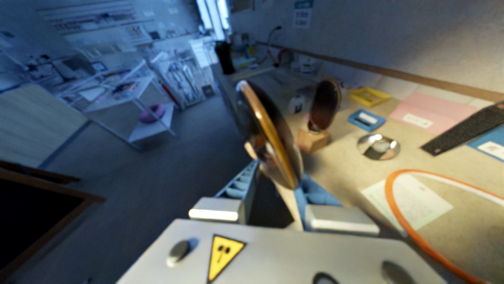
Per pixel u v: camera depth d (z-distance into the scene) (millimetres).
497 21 239
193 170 1199
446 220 189
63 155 1635
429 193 215
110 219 972
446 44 297
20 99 1532
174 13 4283
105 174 1308
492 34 247
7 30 2912
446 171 237
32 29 3391
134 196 1085
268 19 897
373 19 396
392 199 205
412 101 319
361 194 228
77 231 941
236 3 1272
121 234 888
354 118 358
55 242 906
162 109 1635
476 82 281
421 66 344
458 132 218
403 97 399
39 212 842
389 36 378
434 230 183
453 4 271
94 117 2350
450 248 169
